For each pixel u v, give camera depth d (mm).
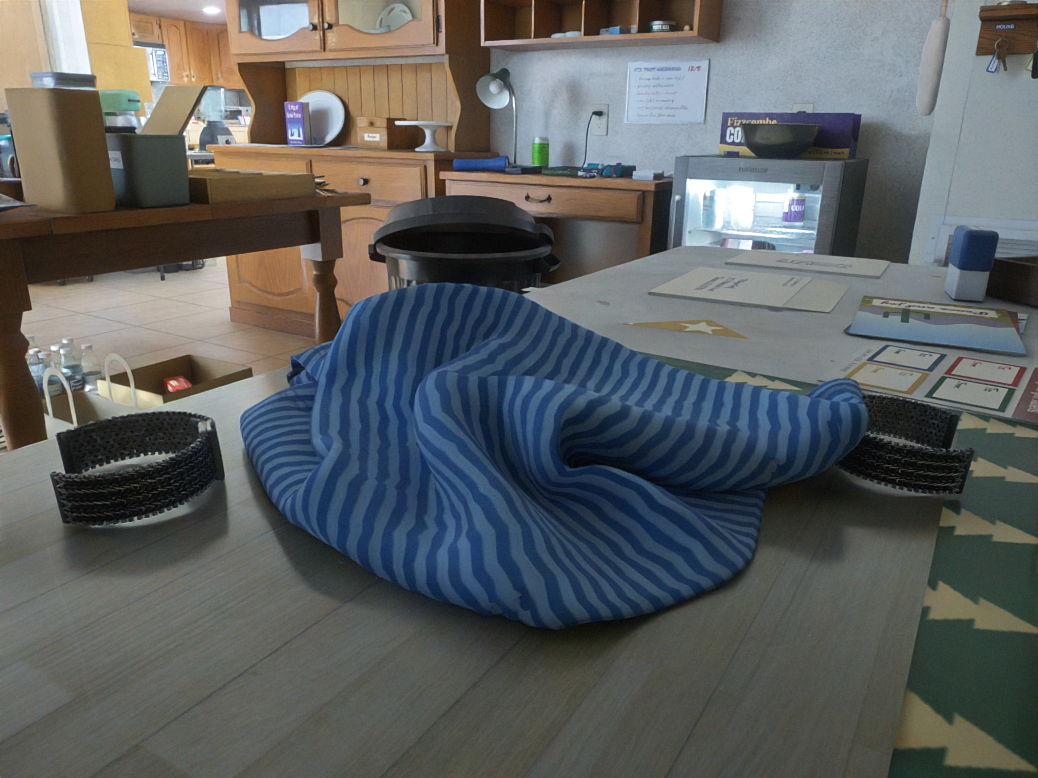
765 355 574
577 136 2987
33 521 309
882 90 2411
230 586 268
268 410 376
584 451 318
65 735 201
